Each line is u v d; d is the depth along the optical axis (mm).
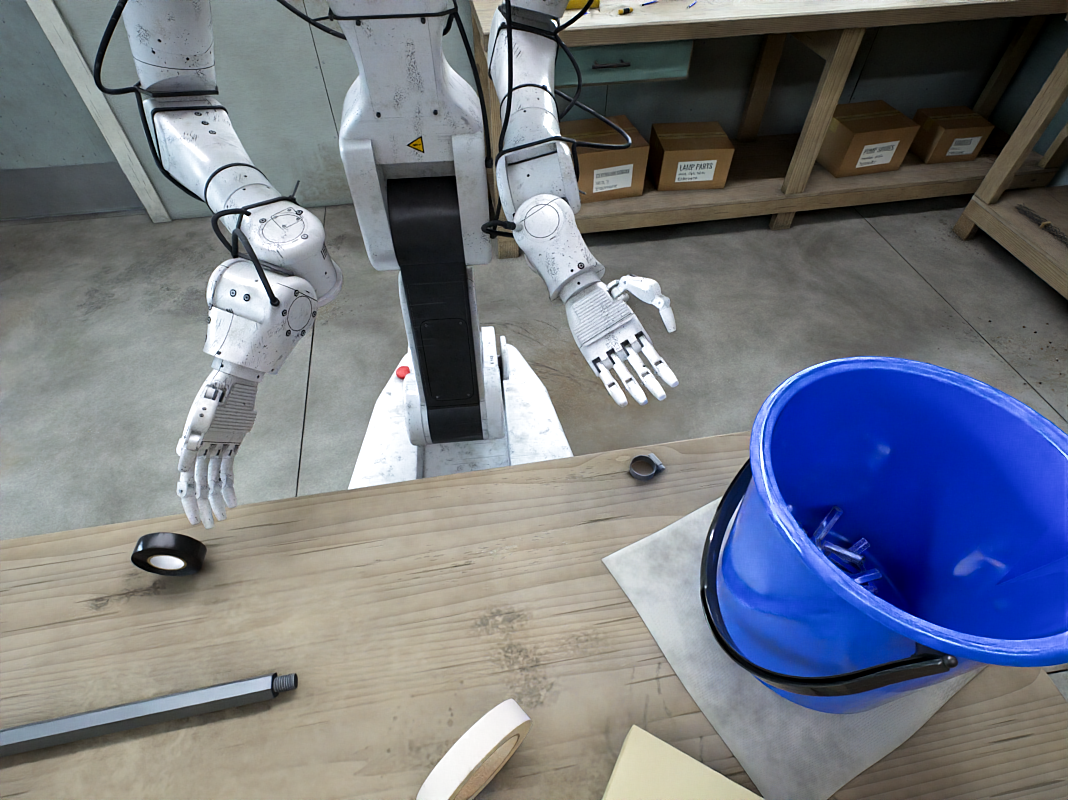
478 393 1152
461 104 771
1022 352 2149
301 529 717
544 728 575
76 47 2157
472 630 637
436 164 864
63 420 1936
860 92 2840
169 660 617
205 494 649
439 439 1204
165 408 1970
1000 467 520
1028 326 2242
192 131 746
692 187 2547
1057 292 2375
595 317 700
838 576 395
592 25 1857
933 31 2680
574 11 1946
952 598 580
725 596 603
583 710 586
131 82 2280
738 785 493
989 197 2462
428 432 1182
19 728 555
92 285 2399
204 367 2095
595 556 694
